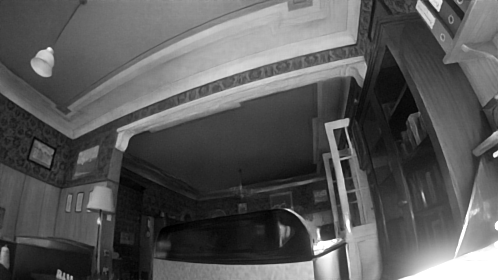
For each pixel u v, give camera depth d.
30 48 1.838
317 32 2.391
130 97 3.122
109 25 1.980
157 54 2.475
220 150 5.118
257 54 2.660
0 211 1.740
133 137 4.248
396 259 1.168
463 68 0.708
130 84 2.870
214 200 8.767
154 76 2.812
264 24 2.238
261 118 4.034
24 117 2.599
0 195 1.933
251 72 2.676
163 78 2.873
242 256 0.699
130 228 4.337
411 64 0.814
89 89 2.800
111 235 2.630
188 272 0.777
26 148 2.595
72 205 2.925
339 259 0.748
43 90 2.556
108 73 2.608
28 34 1.663
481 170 0.477
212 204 8.723
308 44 2.521
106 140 3.217
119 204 4.180
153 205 6.203
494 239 0.373
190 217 8.204
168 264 0.872
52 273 0.851
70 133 3.695
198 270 0.747
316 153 5.702
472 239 0.418
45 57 1.164
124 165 5.305
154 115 2.945
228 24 2.238
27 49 1.829
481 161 0.487
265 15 2.168
